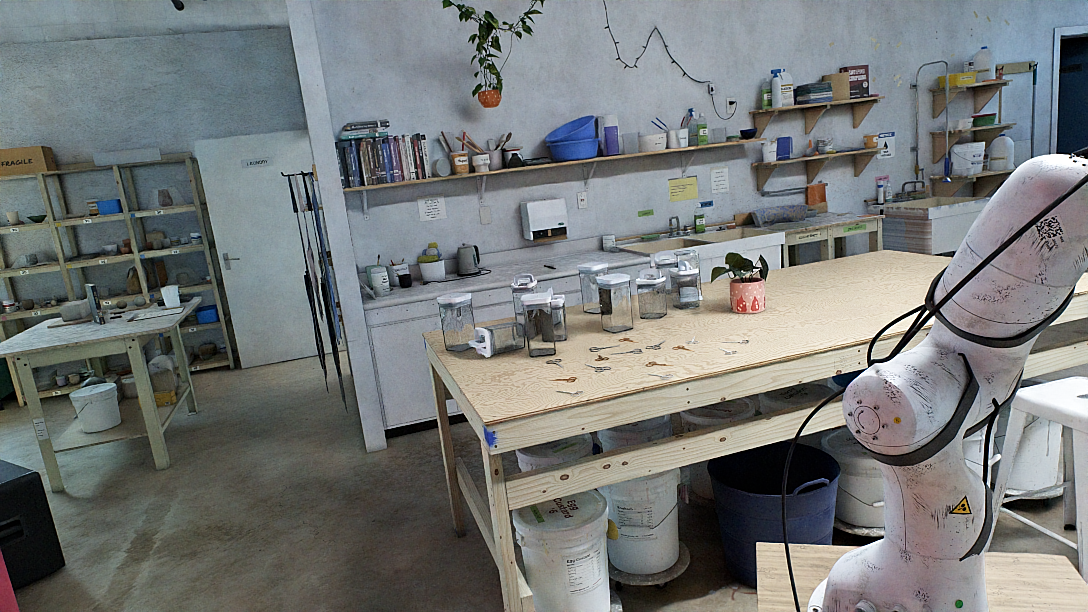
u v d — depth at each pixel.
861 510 2.667
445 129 4.702
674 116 5.166
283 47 6.704
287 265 6.541
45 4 6.153
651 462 2.138
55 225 6.027
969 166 5.692
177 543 3.380
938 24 5.703
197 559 3.207
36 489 3.153
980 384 0.813
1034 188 0.679
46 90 6.211
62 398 6.304
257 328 6.557
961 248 0.760
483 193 4.786
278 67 6.720
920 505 0.844
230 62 6.594
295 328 6.656
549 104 4.879
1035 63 6.059
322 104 3.824
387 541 3.167
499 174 4.859
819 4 5.359
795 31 5.338
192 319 6.777
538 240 4.834
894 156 5.791
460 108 4.708
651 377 2.112
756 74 5.303
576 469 2.067
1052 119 6.203
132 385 5.078
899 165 5.823
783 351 2.211
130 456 4.634
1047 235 0.677
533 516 2.294
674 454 2.157
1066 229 0.669
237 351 6.985
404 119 4.614
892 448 0.791
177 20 6.464
